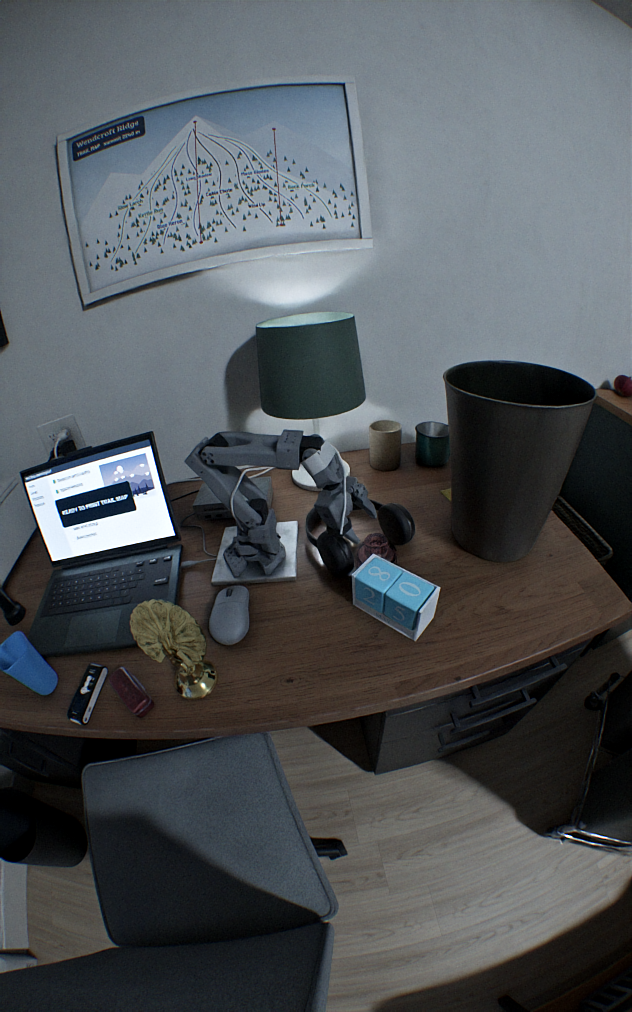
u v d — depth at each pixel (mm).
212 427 838
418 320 752
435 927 486
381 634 492
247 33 245
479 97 379
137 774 544
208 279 626
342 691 428
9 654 388
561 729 894
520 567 558
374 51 305
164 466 876
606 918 325
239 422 844
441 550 612
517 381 543
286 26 241
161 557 638
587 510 1017
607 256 644
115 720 395
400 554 615
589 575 518
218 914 331
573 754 813
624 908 323
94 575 609
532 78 308
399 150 488
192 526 726
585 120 366
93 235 491
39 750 546
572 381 478
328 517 493
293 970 162
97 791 503
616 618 441
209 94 343
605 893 399
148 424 799
